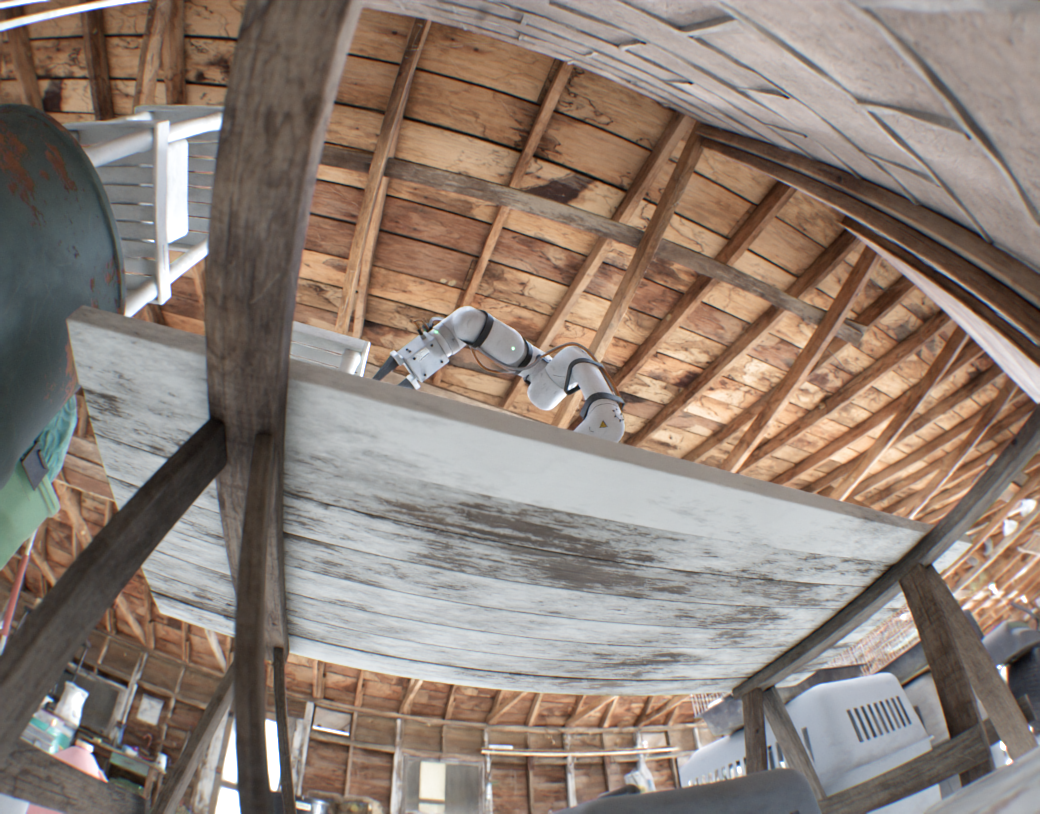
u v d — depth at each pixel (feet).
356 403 1.793
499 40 5.434
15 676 0.701
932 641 2.216
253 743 0.906
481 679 3.452
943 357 7.982
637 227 8.028
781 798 1.408
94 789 1.246
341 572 2.511
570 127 6.553
